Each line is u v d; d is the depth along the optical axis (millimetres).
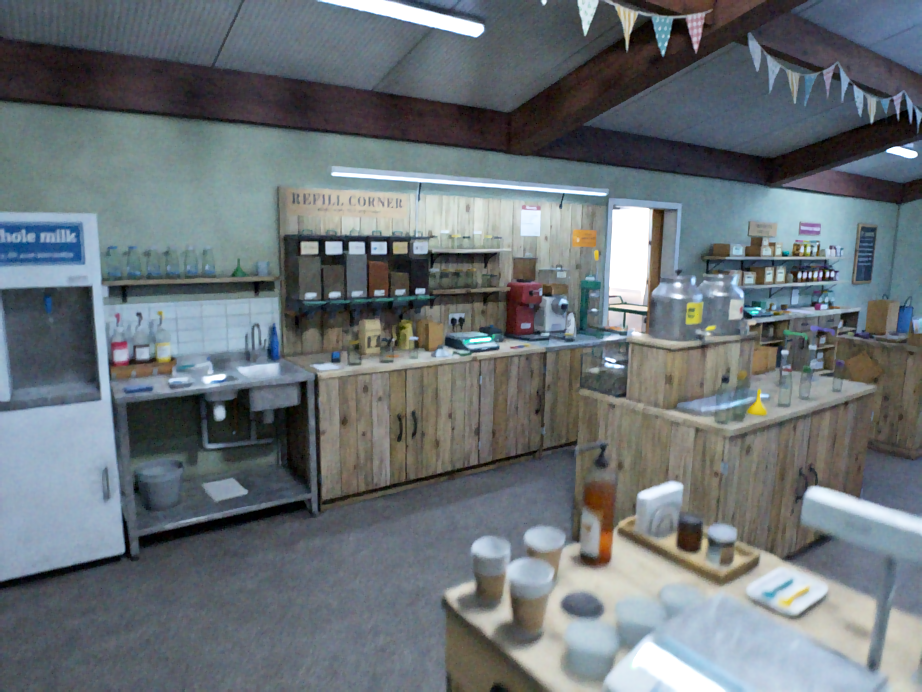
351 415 3814
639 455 3070
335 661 2466
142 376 3486
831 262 8387
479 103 4599
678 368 2946
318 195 4110
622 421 3145
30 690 2234
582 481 3421
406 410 4040
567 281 5218
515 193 5081
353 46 3579
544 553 1390
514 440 4620
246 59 3554
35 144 3200
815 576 1463
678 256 6421
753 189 7042
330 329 4303
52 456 2879
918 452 4882
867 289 9182
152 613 2749
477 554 1326
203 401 3861
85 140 3329
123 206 3486
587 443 3365
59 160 3274
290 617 2752
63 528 2948
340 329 4346
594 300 5763
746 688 956
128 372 3440
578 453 3429
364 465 3918
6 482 2784
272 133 3903
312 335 4233
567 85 4309
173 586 2972
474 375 4315
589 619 1294
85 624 2648
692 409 2885
